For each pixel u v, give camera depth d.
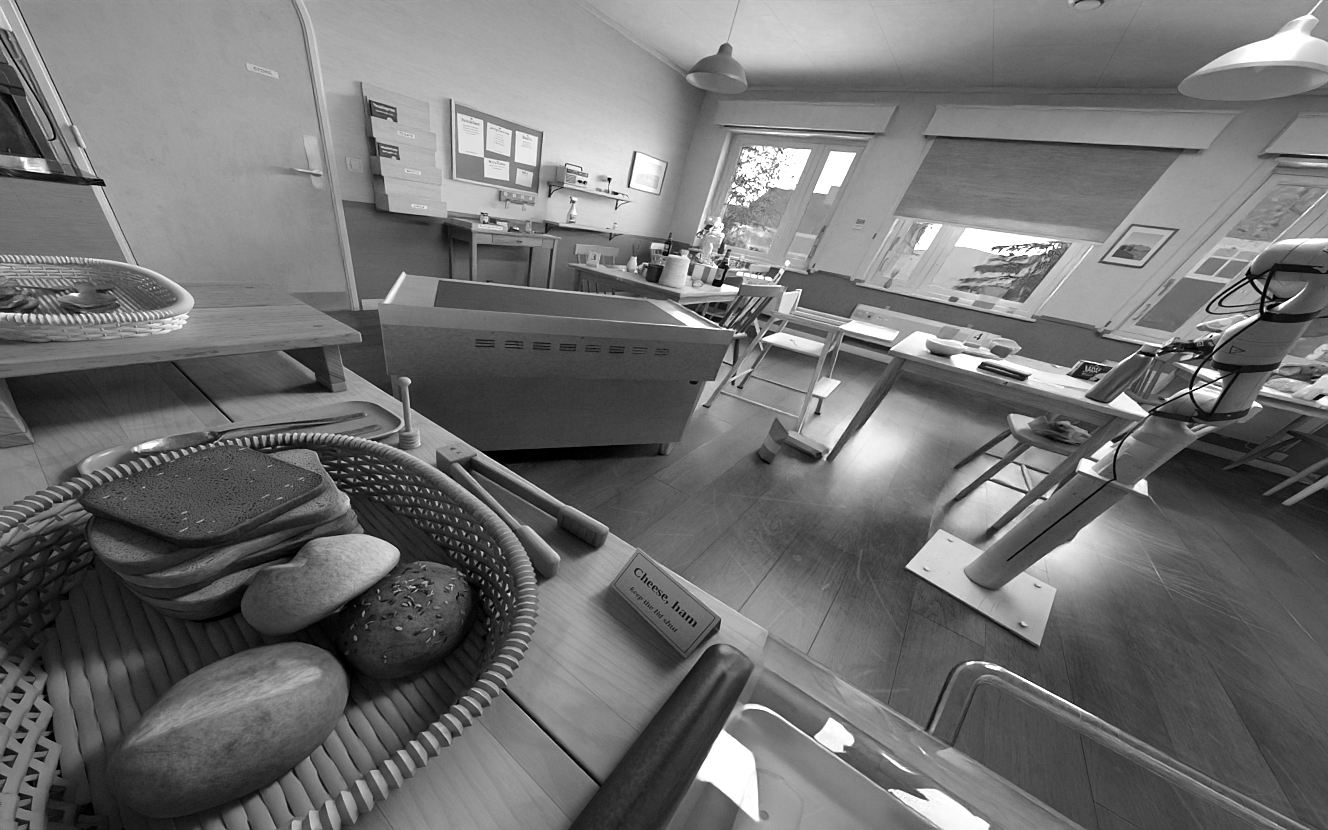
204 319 0.485
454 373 1.218
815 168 4.125
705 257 4.566
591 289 4.673
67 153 1.793
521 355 1.248
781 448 2.094
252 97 2.084
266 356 0.626
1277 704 1.156
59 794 0.186
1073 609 1.370
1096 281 3.228
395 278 3.068
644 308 1.649
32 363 0.350
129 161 1.918
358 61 2.300
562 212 3.827
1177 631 1.357
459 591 0.274
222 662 0.213
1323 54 1.111
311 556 0.243
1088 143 2.936
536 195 3.540
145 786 0.171
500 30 2.706
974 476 2.166
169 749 0.177
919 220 3.661
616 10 3.004
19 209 1.461
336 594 0.236
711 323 1.566
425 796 0.209
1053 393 1.450
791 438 2.120
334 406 0.513
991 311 3.625
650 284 2.230
